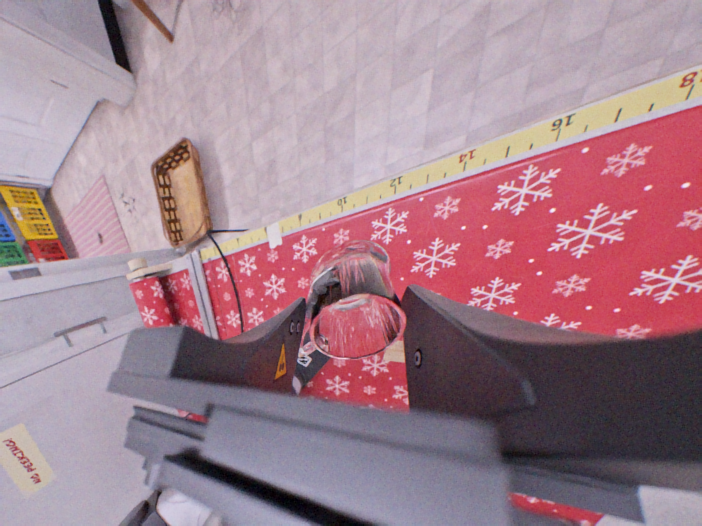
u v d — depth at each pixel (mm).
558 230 182
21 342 829
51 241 1998
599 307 188
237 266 371
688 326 168
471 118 621
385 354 302
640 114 142
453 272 229
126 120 1237
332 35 690
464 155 191
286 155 905
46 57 862
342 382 361
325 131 806
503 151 179
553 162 169
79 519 529
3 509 413
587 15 472
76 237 2095
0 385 399
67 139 1490
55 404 471
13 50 808
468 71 589
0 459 403
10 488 419
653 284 168
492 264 212
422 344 78
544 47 516
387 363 308
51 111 1251
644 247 163
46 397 457
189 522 250
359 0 631
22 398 425
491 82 577
